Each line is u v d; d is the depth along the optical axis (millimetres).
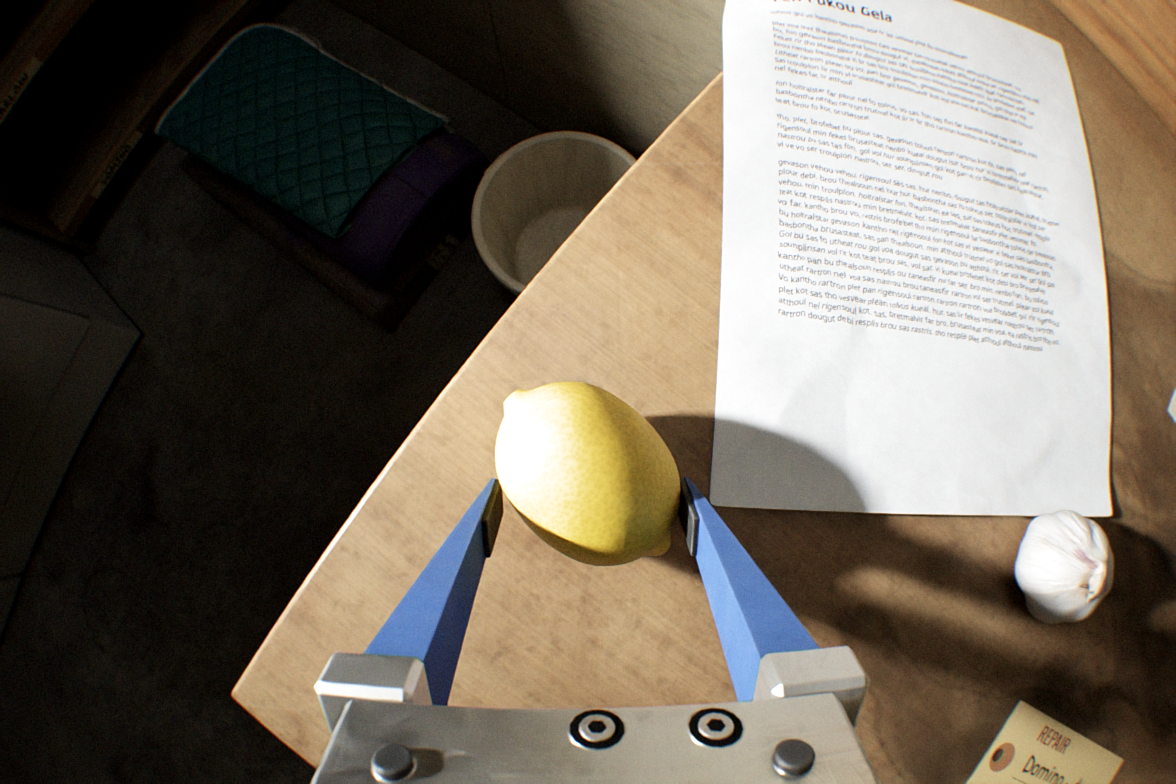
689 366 230
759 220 231
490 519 180
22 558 923
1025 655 234
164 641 982
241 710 986
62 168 873
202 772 977
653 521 182
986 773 231
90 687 967
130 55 868
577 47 698
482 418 226
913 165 235
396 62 1028
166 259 1000
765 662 104
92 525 979
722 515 229
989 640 233
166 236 1000
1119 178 243
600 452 174
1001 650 234
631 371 229
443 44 926
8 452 762
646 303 230
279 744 988
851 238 233
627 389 229
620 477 175
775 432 230
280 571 998
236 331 1004
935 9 239
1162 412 241
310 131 768
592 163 870
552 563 226
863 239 233
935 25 239
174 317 998
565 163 880
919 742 231
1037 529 215
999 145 238
